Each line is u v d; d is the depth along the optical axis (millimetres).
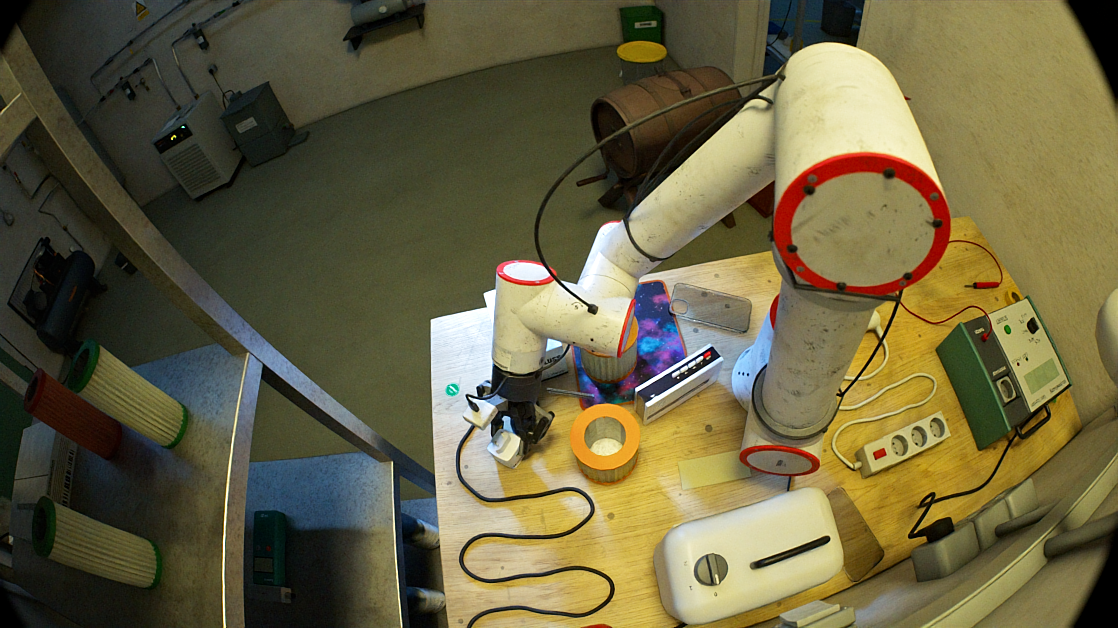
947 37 766
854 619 271
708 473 701
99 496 359
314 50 3011
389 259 2368
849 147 193
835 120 210
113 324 2633
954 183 967
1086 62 322
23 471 336
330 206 2751
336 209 2718
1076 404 560
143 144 3111
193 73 2775
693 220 484
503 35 3269
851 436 681
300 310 2279
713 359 720
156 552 311
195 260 2785
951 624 162
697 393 783
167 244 328
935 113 952
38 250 2302
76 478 377
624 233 570
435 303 2150
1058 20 348
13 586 297
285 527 715
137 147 3105
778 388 445
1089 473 184
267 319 2289
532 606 625
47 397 292
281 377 497
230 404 409
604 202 2291
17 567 285
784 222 244
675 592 439
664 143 1637
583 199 2390
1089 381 514
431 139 2971
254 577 635
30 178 2114
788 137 247
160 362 463
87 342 294
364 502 735
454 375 877
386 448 757
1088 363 519
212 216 3075
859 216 215
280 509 741
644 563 639
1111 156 346
